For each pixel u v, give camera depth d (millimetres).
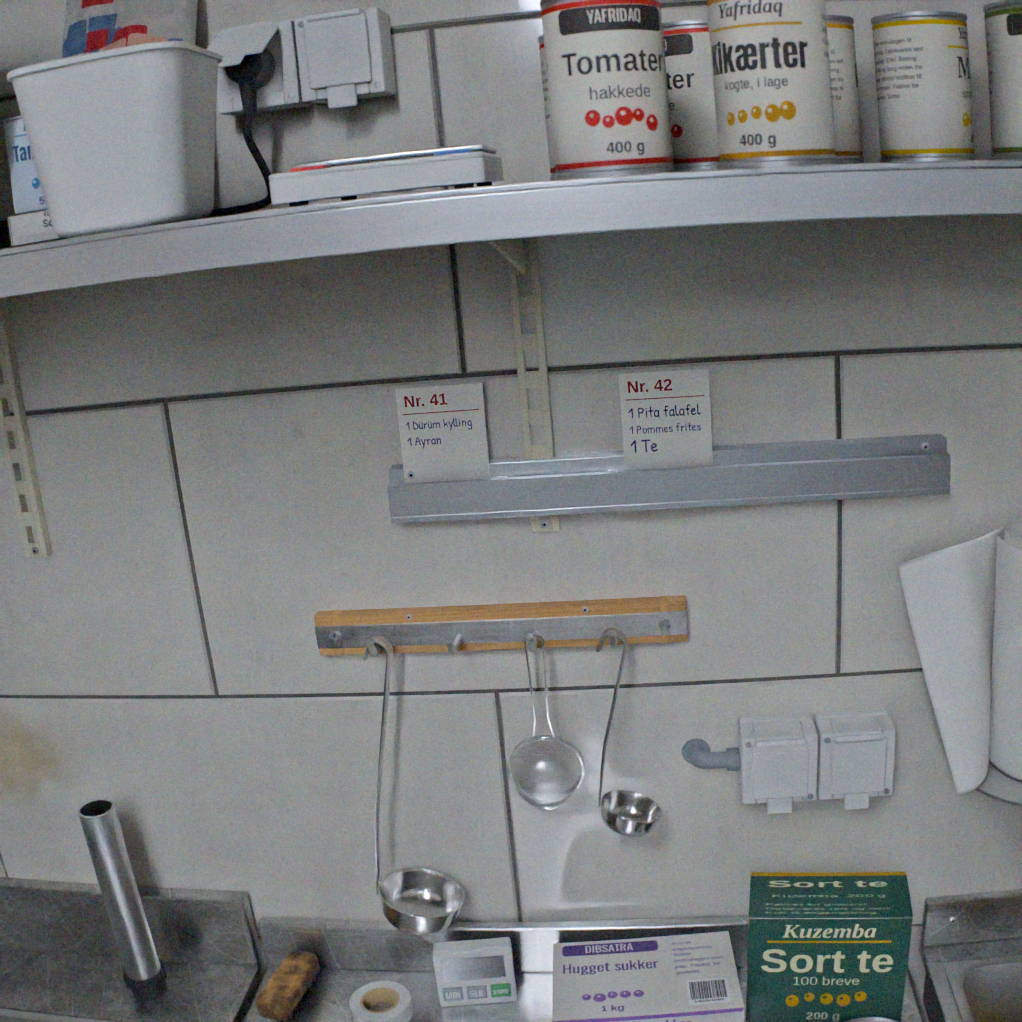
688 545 992
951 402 928
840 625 1002
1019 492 944
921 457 915
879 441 929
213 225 621
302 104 888
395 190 675
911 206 577
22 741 1137
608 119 623
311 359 978
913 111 750
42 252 636
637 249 921
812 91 615
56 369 1006
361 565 1031
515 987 1076
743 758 997
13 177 761
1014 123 739
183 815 1139
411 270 946
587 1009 977
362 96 881
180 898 1145
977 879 1063
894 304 909
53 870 1186
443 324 957
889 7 836
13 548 1068
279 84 865
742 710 1033
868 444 929
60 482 1040
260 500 1023
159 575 1057
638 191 591
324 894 1148
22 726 1131
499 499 966
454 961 1062
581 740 1060
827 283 911
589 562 1006
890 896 971
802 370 935
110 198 650
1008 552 844
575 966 1039
